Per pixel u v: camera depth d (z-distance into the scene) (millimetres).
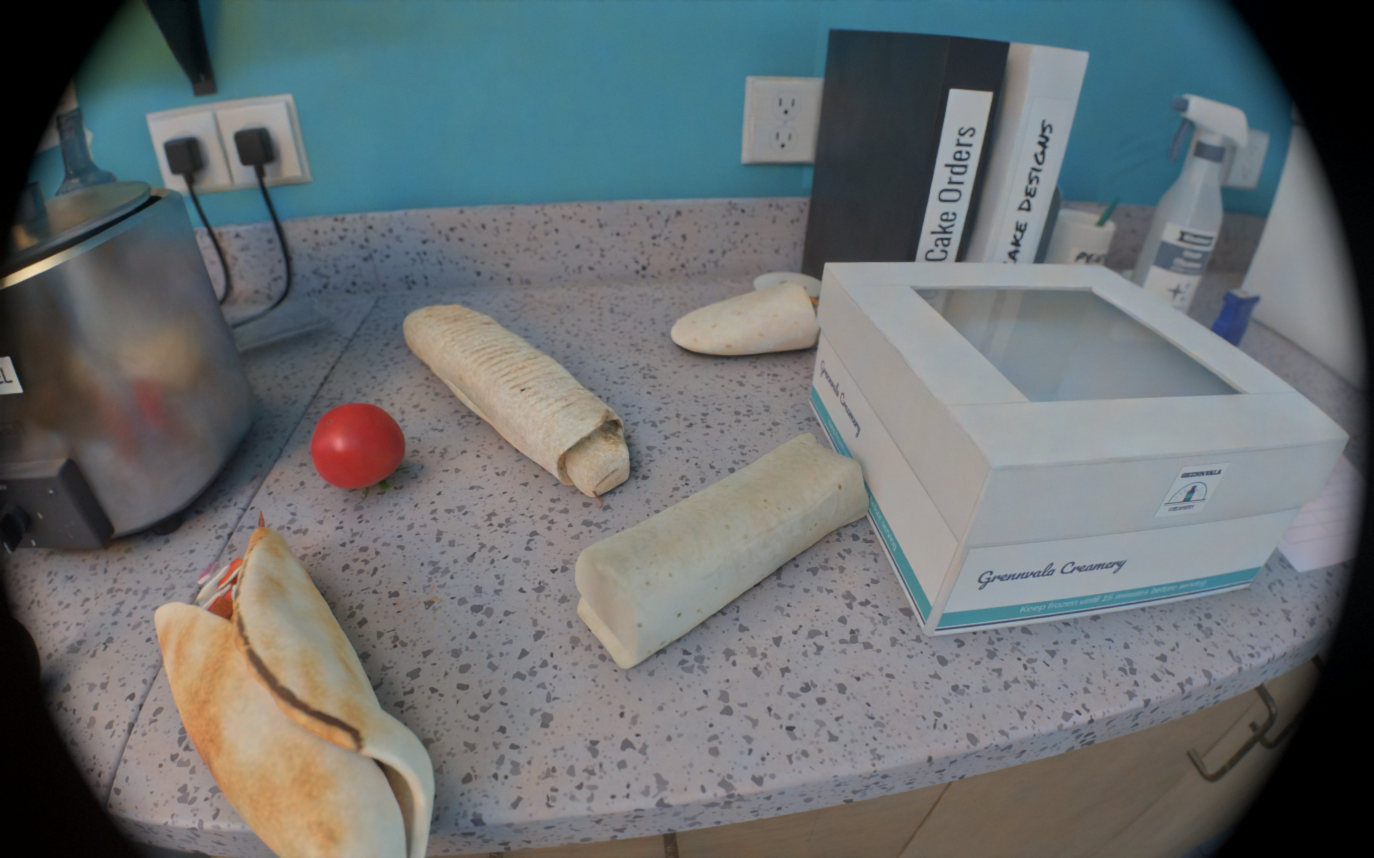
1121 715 294
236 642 229
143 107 587
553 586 363
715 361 602
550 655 323
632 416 518
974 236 537
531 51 634
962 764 288
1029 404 301
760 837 363
